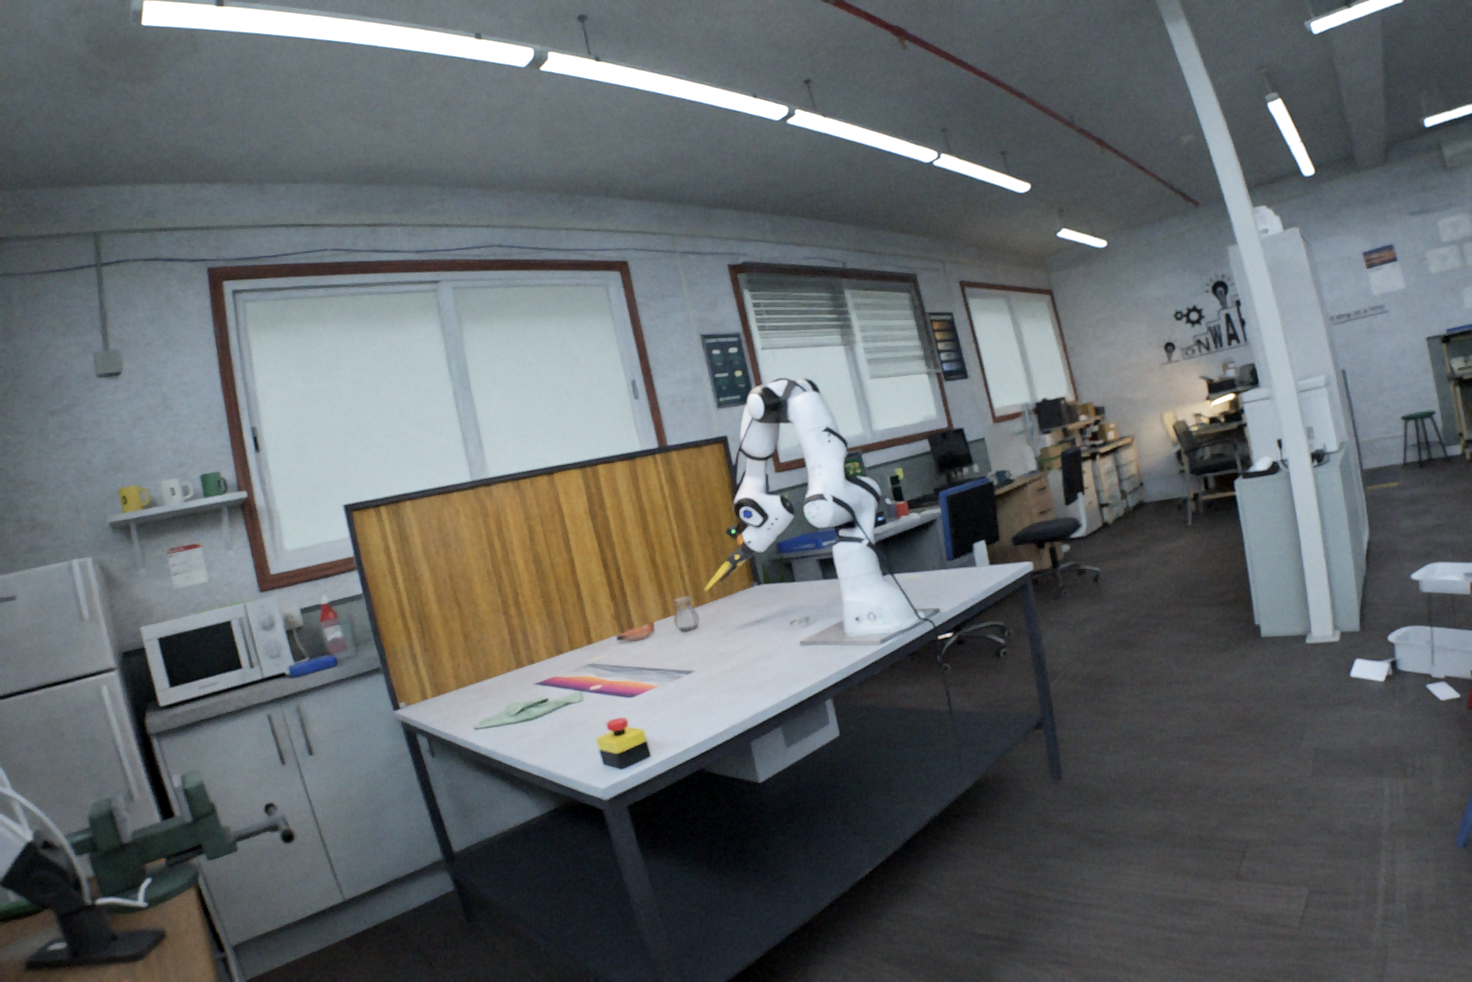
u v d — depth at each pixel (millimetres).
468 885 2047
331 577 2796
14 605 1607
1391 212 5412
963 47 3064
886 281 5723
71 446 2179
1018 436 6847
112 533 2249
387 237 3129
